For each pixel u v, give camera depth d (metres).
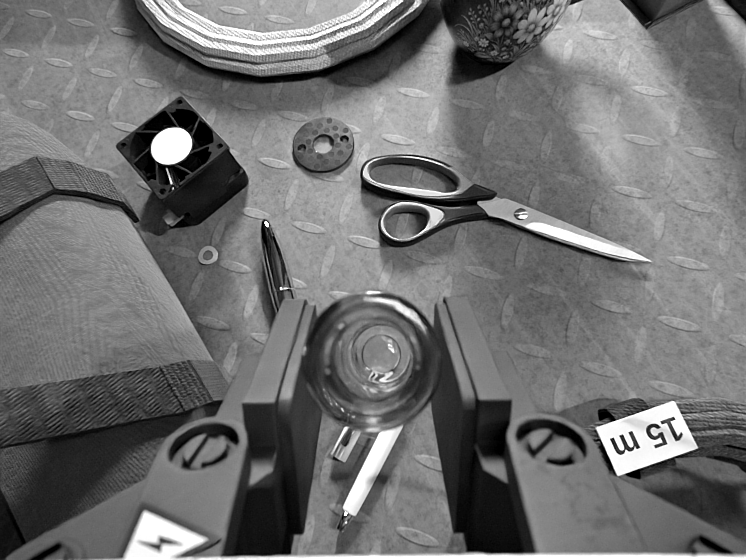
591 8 0.413
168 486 0.062
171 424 0.250
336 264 0.364
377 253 0.364
